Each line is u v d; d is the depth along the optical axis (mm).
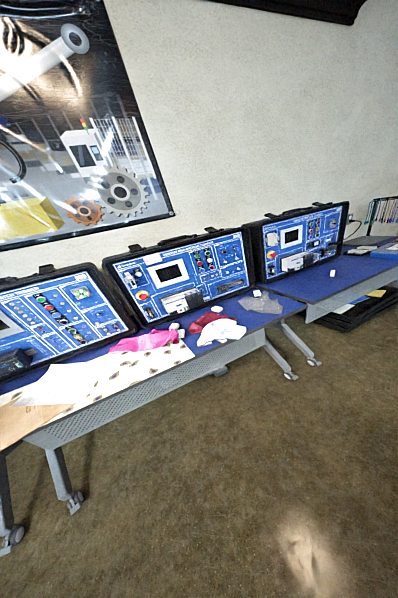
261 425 1034
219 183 1103
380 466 803
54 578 693
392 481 757
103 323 881
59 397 665
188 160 983
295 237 1157
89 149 796
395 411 977
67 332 829
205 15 775
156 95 820
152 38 742
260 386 1252
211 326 845
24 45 629
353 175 1527
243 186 1174
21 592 678
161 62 782
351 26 1027
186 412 1182
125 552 718
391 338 1415
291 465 859
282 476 831
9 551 747
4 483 850
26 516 867
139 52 744
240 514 752
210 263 983
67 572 700
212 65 855
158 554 699
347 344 1440
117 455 1030
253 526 718
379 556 613
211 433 1044
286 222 1078
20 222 816
